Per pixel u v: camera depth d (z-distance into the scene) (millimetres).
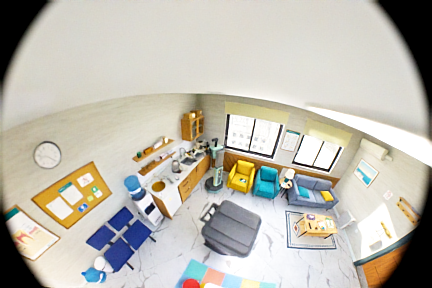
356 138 1395
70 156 568
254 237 935
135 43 69
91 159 837
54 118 348
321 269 650
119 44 59
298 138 2267
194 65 193
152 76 263
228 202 1381
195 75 307
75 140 615
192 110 2834
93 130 820
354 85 64
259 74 217
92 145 836
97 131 875
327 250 928
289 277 779
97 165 924
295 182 2437
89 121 747
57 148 408
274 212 2232
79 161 680
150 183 1890
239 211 1243
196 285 749
